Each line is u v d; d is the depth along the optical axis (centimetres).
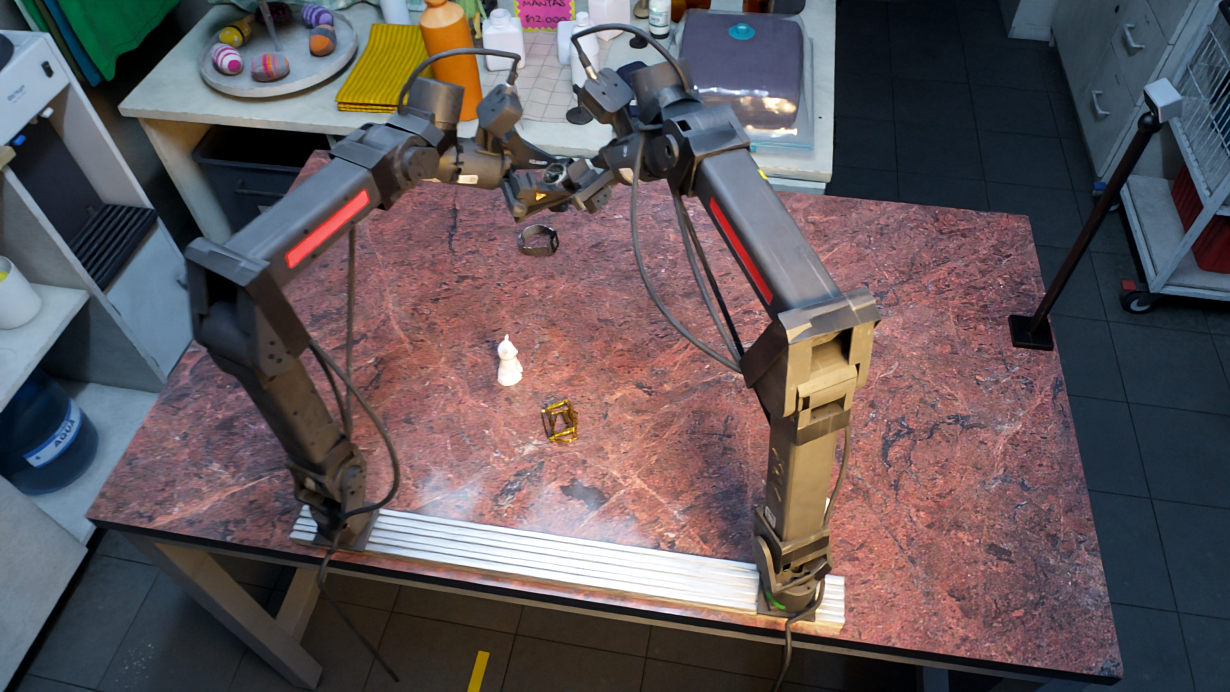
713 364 123.2
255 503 109.8
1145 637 177.9
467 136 176.6
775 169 168.2
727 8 208.5
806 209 144.6
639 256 83.5
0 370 166.5
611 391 120.4
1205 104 211.2
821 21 203.7
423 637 182.0
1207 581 185.5
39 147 187.0
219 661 179.2
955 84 312.6
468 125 179.1
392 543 103.6
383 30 195.6
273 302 72.7
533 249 136.8
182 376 123.9
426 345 126.7
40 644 181.9
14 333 172.9
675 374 122.1
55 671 178.1
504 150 97.4
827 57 193.3
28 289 173.3
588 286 133.9
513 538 103.7
